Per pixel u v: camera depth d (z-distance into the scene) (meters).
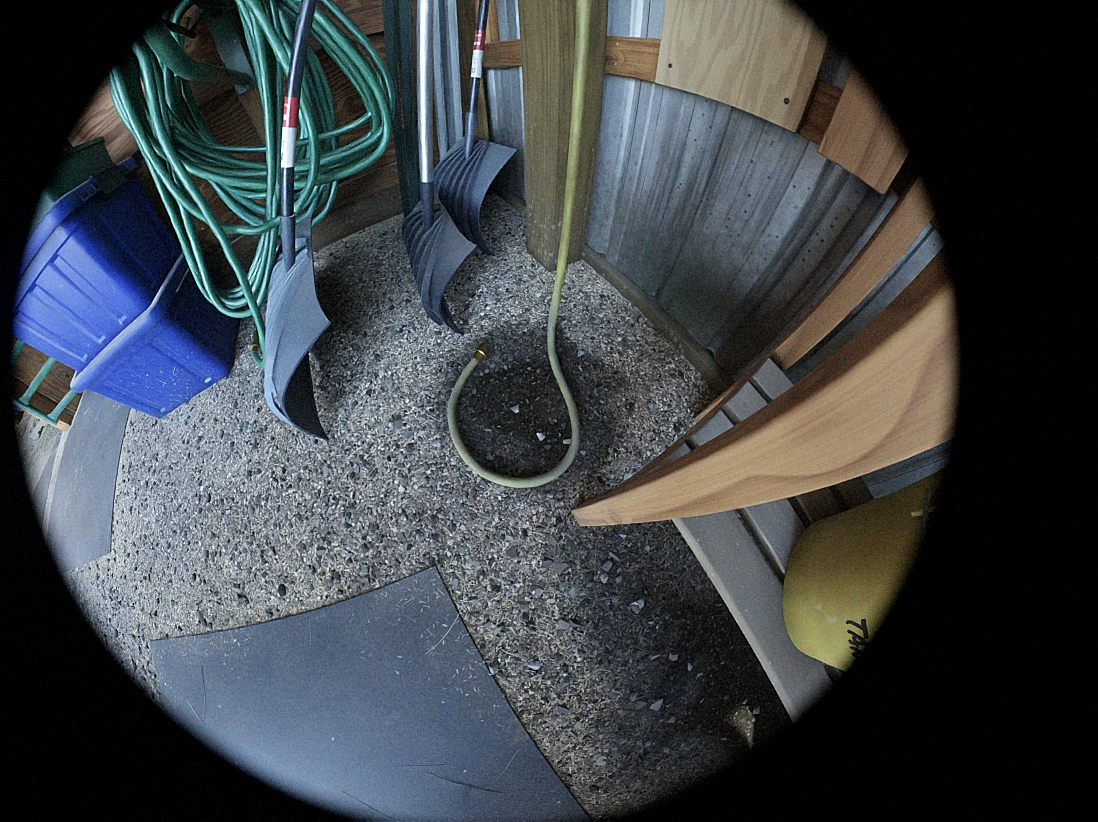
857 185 0.175
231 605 0.415
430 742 0.270
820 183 0.232
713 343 0.612
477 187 0.756
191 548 0.485
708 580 0.388
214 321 0.777
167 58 0.158
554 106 0.474
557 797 0.177
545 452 0.584
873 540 0.089
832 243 0.253
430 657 0.377
